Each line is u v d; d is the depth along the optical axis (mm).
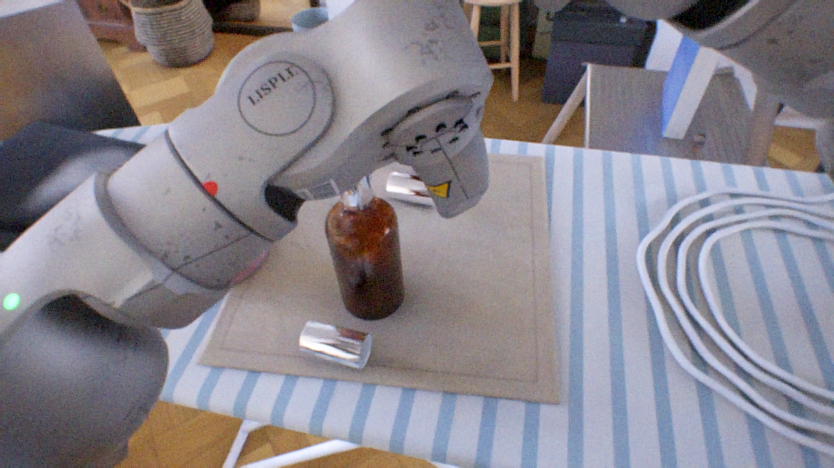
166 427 1267
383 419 352
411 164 222
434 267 440
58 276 161
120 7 2446
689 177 507
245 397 367
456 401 359
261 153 166
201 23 2399
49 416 169
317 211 492
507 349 384
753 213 463
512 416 350
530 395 358
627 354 379
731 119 764
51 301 173
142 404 194
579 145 1961
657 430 340
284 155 168
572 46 1949
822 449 323
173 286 172
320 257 452
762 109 545
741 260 434
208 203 168
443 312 408
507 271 434
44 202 484
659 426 342
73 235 163
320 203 500
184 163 170
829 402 348
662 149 721
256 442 1234
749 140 581
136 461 1214
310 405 361
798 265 428
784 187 492
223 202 168
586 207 484
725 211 474
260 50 176
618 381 365
